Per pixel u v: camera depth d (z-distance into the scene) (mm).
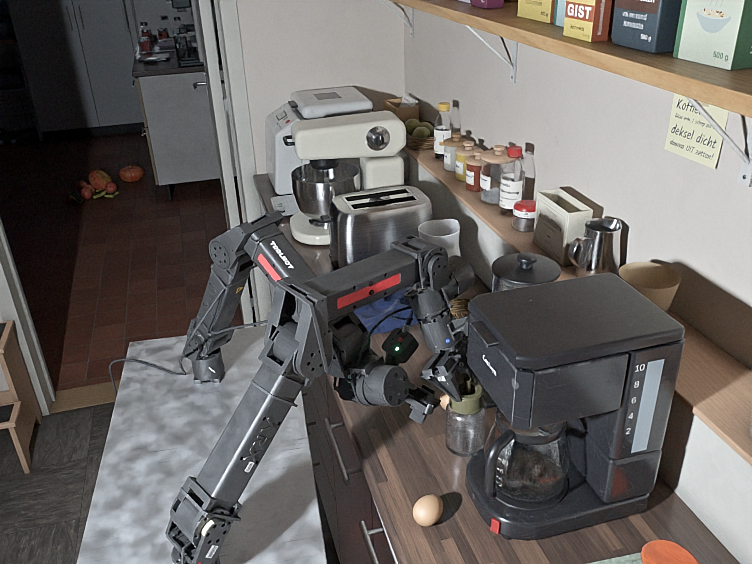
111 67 6136
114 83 6201
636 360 907
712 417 991
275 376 923
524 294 1002
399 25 2464
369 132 1897
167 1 4336
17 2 5719
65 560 2124
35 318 3448
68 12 5821
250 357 1457
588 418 1032
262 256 1092
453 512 1081
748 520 950
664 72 827
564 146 1534
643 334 898
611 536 1031
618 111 1322
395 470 1167
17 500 2353
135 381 1393
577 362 885
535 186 1695
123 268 3921
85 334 3298
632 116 1283
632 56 912
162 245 4186
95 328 3345
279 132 2227
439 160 2066
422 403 1130
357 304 970
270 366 929
